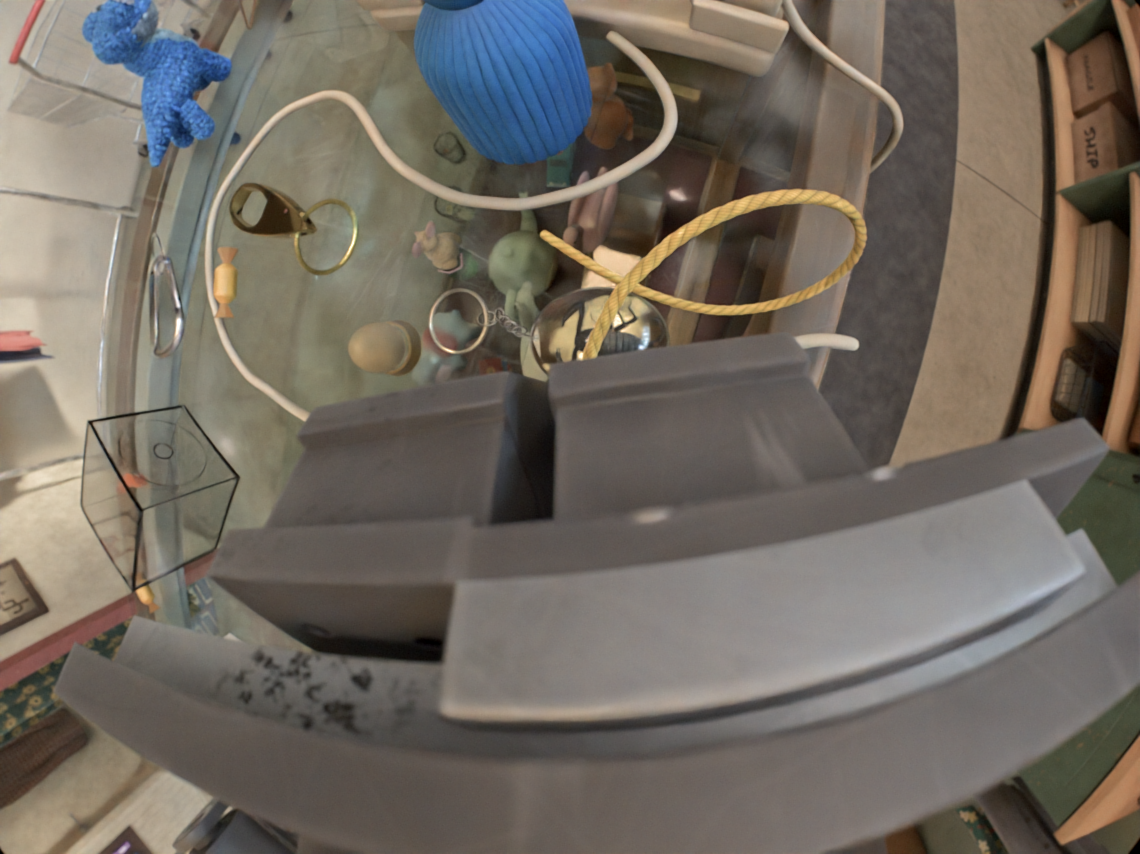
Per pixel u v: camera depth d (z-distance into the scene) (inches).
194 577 49.24
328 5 41.64
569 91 5.23
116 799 33.54
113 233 51.40
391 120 43.54
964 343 37.29
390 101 43.14
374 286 47.05
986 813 19.63
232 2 7.35
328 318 48.63
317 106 44.55
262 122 46.10
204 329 52.58
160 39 4.90
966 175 33.64
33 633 23.05
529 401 2.03
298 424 51.66
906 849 32.56
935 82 31.80
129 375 9.85
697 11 4.66
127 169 48.47
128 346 9.67
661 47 5.83
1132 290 18.32
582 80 5.38
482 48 3.97
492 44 3.94
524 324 19.57
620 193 28.78
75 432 53.96
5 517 31.89
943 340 37.81
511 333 32.96
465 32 3.78
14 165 25.55
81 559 37.32
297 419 51.57
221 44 7.91
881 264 37.83
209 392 54.01
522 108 5.06
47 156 30.99
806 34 5.00
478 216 31.90
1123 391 20.08
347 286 47.60
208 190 9.88
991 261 34.86
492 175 31.20
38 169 30.39
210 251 7.95
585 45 22.75
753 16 4.39
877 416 40.43
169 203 8.81
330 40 42.65
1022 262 33.76
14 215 29.32
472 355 33.70
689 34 5.29
